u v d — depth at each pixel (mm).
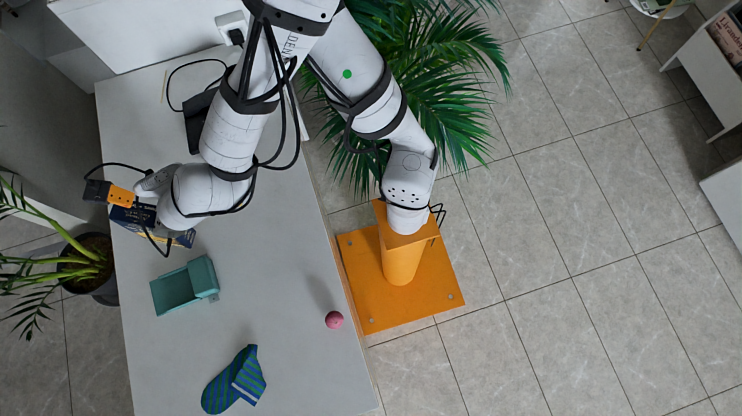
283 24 395
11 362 1728
